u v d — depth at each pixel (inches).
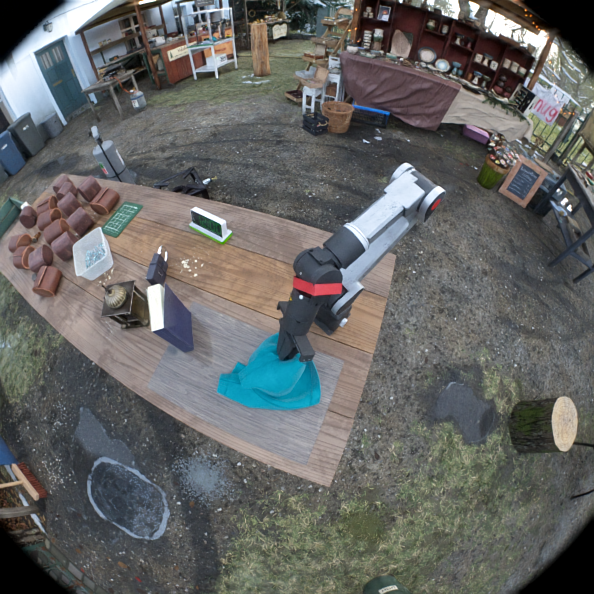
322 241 30.84
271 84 133.35
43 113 111.77
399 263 65.62
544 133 147.55
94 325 25.23
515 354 52.95
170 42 119.07
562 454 38.01
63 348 52.55
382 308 26.71
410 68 74.94
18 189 94.38
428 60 82.41
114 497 37.12
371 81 86.23
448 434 45.13
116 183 37.96
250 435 20.68
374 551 34.04
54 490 34.62
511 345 54.18
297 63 164.81
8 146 89.02
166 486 39.96
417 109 89.16
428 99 82.66
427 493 39.22
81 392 47.69
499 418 45.64
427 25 65.11
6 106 77.36
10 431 39.08
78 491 36.08
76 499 34.94
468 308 59.42
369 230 15.03
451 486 39.54
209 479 41.40
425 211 15.16
